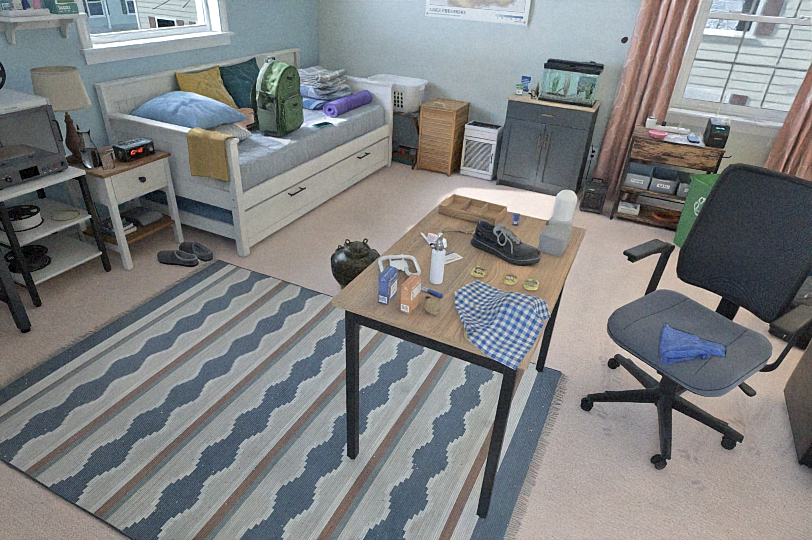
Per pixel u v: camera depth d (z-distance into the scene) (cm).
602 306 299.2
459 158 482.1
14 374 230.5
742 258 202.0
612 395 222.4
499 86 451.7
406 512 181.2
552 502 187.9
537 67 431.2
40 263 280.3
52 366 235.2
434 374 242.5
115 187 286.5
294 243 347.1
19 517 173.6
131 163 293.4
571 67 388.8
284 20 457.0
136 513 176.3
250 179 319.4
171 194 322.6
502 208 219.1
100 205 344.8
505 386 148.9
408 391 232.1
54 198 316.0
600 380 245.1
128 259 306.7
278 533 172.5
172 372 235.5
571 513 184.5
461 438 210.6
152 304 279.6
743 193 199.0
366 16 476.2
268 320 272.2
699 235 211.0
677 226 386.1
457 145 466.6
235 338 258.3
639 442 213.8
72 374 231.4
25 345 247.3
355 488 188.5
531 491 191.4
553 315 229.7
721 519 185.2
